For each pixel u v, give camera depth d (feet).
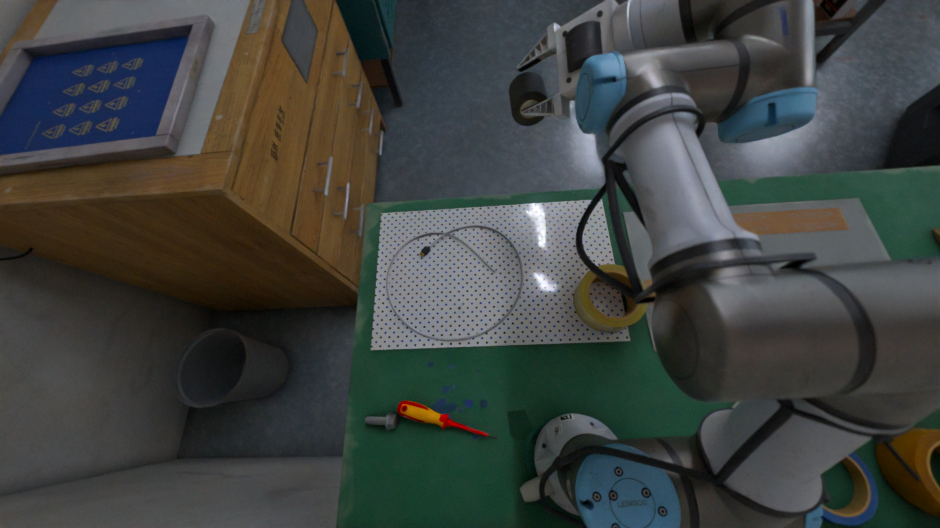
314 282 3.777
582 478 1.033
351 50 4.410
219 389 4.090
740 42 0.842
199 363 3.941
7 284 2.814
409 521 1.579
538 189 5.211
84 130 2.349
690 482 1.020
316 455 4.105
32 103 2.497
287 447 4.165
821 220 1.936
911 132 4.682
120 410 3.618
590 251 1.988
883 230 1.894
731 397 0.574
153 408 3.971
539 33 6.469
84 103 2.448
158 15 2.775
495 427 1.693
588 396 1.710
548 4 6.751
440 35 6.681
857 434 0.671
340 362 4.492
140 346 3.859
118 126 2.331
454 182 5.386
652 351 1.762
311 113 3.280
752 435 0.803
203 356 3.974
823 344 0.529
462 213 2.153
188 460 4.073
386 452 1.693
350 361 4.486
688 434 1.614
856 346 0.526
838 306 0.543
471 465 1.641
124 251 2.877
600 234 2.022
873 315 0.532
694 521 0.992
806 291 0.564
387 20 4.845
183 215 2.341
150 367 3.960
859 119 5.193
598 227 2.039
